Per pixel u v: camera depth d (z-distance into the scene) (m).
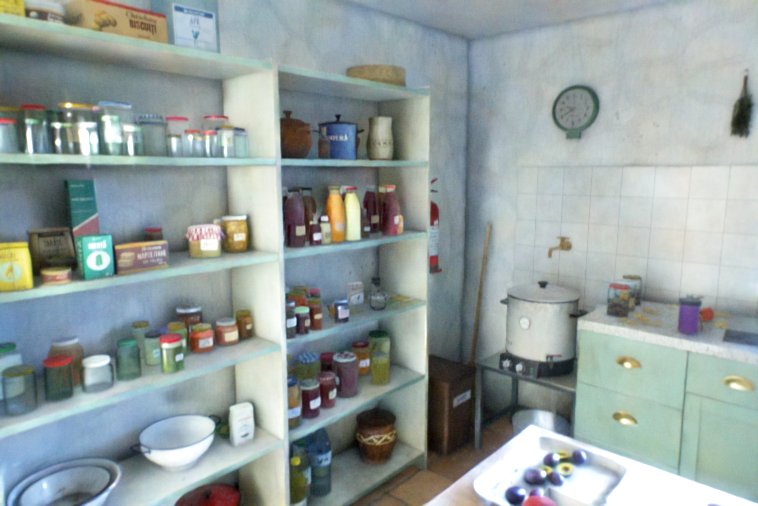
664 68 2.561
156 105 1.882
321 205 2.492
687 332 2.172
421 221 2.598
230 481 2.281
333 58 2.457
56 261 1.505
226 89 2.034
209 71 1.874
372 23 2.617
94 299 1.797
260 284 2.034
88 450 1.836
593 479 1.220
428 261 2.614
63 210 1.703
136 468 1.869
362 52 2.583
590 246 2.875
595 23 2.742
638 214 2.697
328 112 2.463
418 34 2.875
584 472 1.247
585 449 1.308
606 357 2.335
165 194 1.935
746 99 2.335
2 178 1.580
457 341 3.485
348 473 2.573
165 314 1.985
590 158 2.835
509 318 2.784
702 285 2.547
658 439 2.233
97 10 1.548
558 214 2.973
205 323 1.952
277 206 1.908
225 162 1.739
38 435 1.721
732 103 2.402
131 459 1.926
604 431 2.381
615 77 2.709
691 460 2.160
